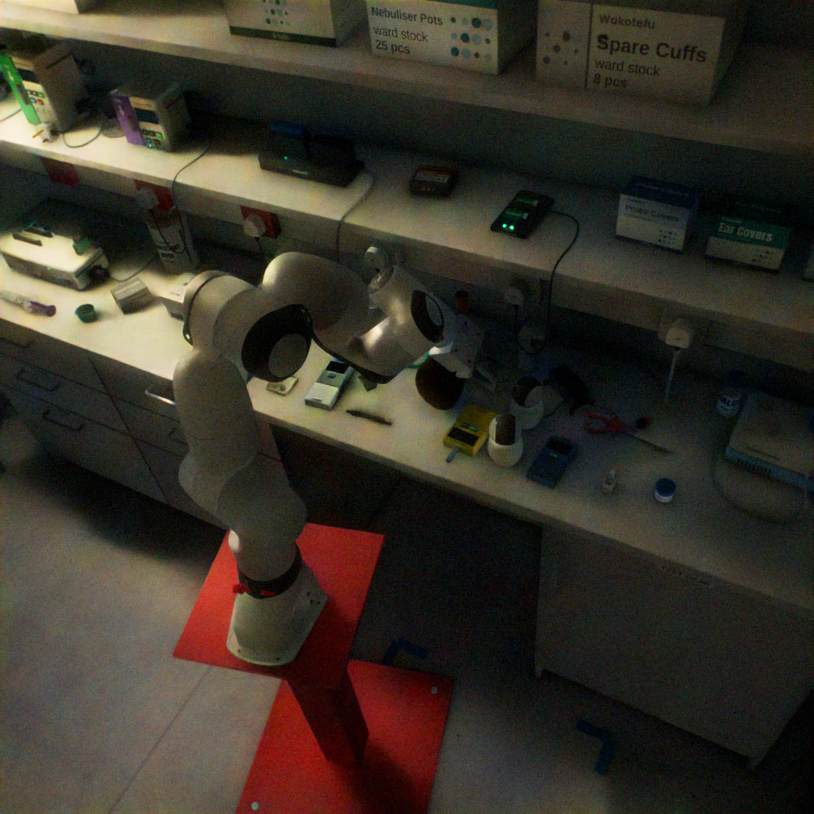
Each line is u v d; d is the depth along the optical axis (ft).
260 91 6.339
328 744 6.941
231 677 7.995
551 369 6.338
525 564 8.548
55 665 8.257
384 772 7.212
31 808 7.319
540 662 7.292
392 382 6.403
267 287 3.802
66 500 9.708
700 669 6.038
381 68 4.592
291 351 3.602
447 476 5.726
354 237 5.781
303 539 5.498
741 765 7.017
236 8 4.942
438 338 4.738
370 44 4.817
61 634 8.491
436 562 8.664
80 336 7.139
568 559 5.822
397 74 4.524
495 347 6.562
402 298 4.734
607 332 6.307
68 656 8.312
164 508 9.491
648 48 3.922
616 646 6.403
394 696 7.673
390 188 5.717
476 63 4.419
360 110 6.005
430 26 4.405
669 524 5.294
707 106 3.985
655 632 5.968
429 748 7.318
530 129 5.440
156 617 8.525
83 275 7.517
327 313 3.942
